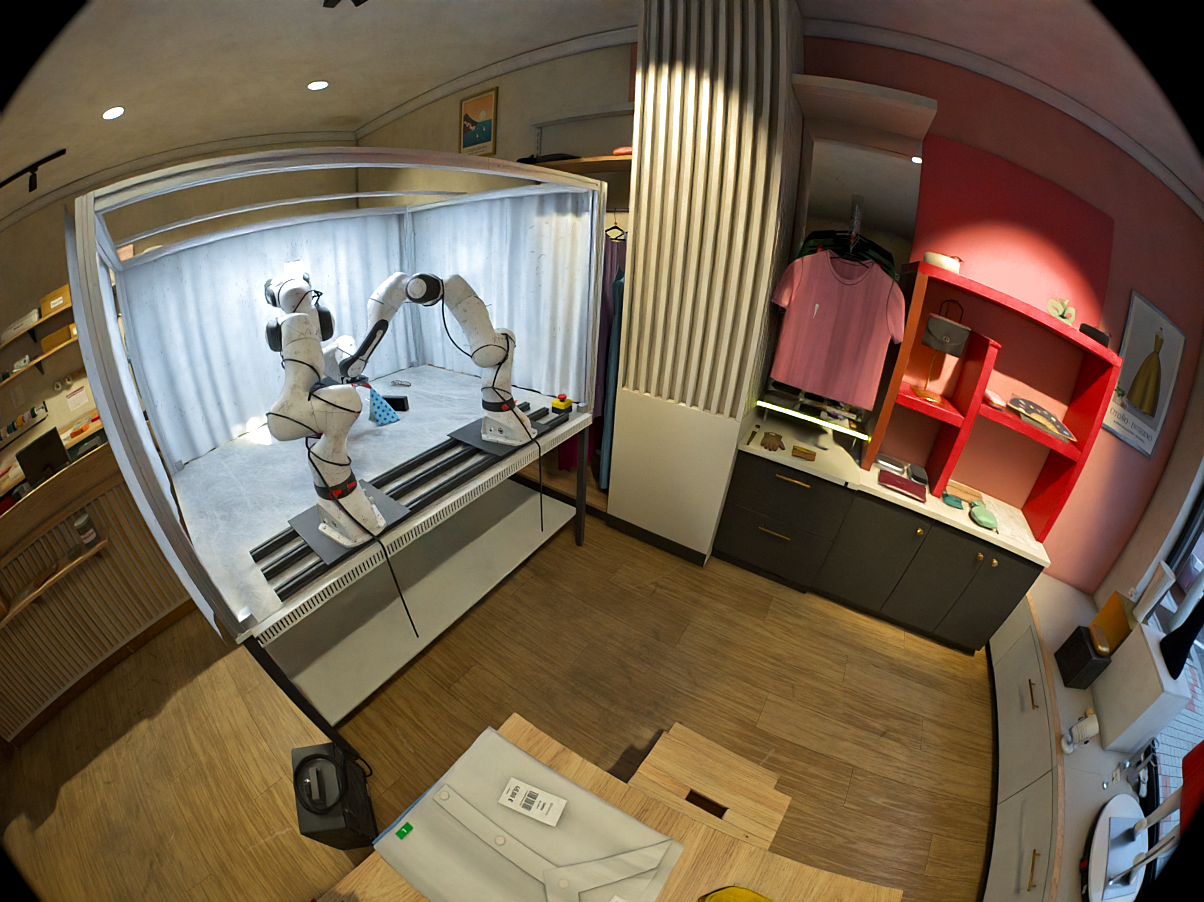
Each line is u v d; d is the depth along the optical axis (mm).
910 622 1655
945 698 1342
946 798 931
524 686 1546
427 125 2425
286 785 1000
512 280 1803
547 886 318
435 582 1705
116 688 988
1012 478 1407
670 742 937
